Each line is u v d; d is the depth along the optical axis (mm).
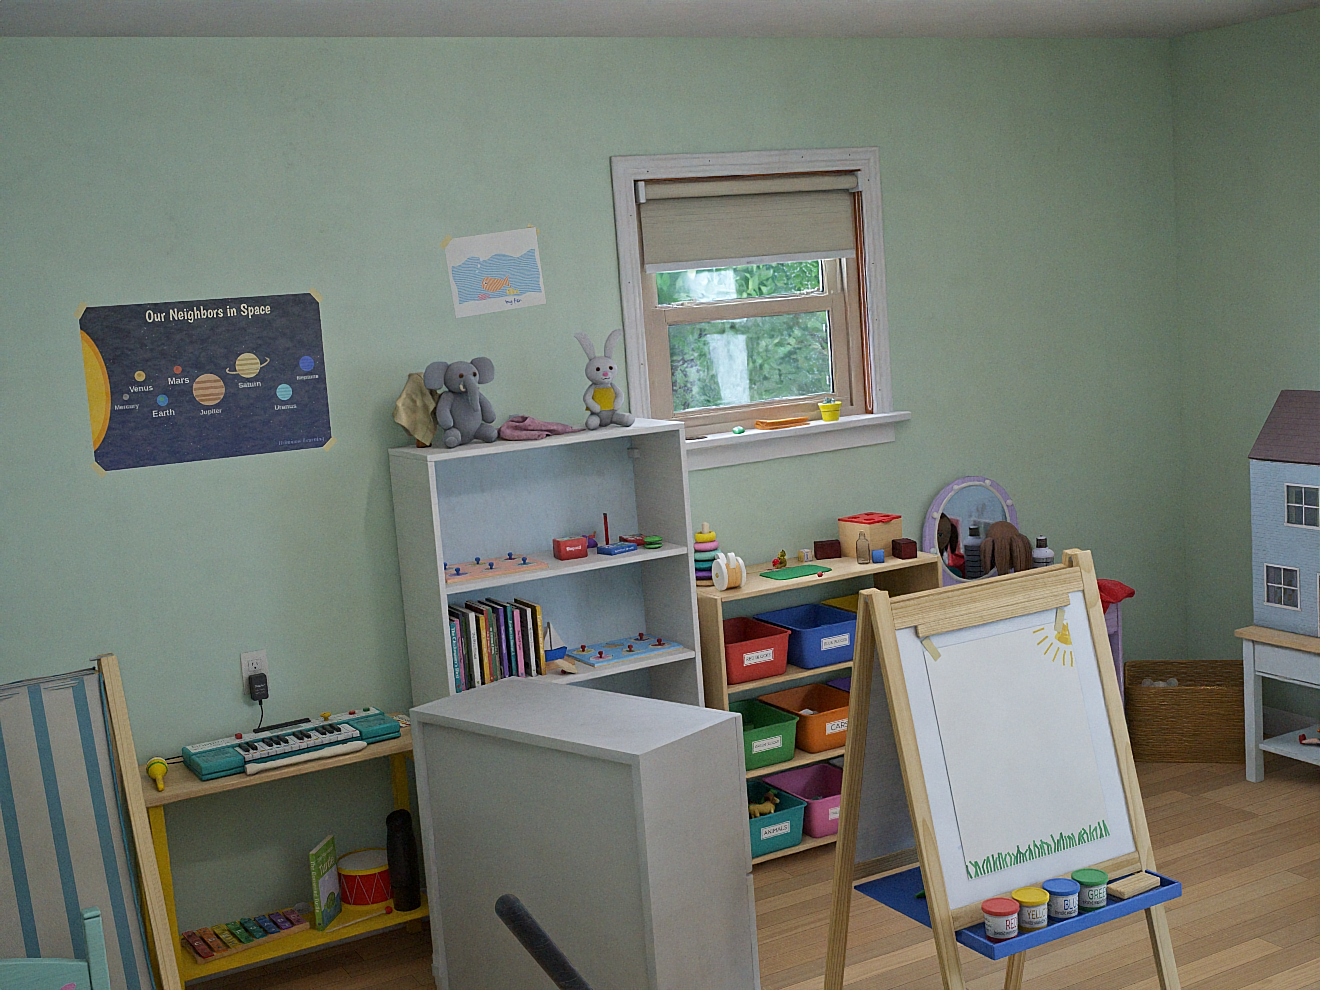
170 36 4015
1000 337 5387
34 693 3480
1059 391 5534
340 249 4275
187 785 3914
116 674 3567
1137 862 3384
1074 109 5455
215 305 4130
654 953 3474
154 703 4145
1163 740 5414
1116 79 5534
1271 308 5410
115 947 3402
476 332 4482
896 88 5094
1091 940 4106
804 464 5052
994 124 5296
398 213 4344
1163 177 5680
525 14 4088
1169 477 5824
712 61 4767
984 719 3263
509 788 3737
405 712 4480
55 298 3943
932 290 5233
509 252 4508
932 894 3140
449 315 4440
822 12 4434
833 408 5013
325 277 4263
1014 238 5379
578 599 4681
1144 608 5821
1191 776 5273
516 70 4471
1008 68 5303
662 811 3473
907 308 5191
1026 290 5424
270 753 4014
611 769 3499
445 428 4220
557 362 4610
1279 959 3922
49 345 3946
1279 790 5083
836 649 4750
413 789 4512
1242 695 5306
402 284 4367
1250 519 5608
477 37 4408
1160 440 5786
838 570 4778
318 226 4242
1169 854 4631
